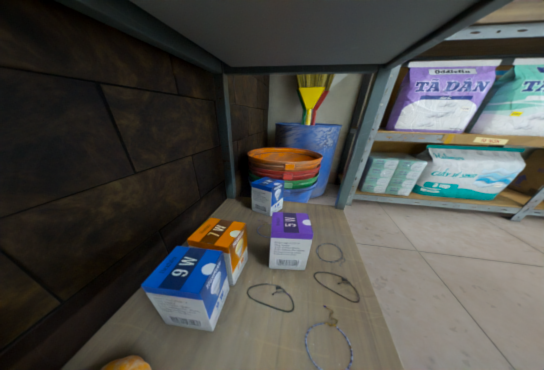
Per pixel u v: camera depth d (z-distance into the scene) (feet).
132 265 0.965
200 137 1.432
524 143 2.286
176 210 1.263
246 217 1.606
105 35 0.693
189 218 1.442
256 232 1.403
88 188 0.715
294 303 0.877
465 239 2.387
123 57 0.769
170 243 1.255
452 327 1.372
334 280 1.005
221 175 1.923
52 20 0.550
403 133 2.486
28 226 0.563
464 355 1.210
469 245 2.274
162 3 0.546
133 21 0.646
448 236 2.440
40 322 0.627
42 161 0.575
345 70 1.193
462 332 1.341
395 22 0.625
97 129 0.715
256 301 0.879
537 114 2.212
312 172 2.182
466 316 1.451
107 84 0.728
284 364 0.661
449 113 2.363
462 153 2.831
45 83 0.557
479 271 1.886
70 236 0.675
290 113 3.686
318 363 0.666
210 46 0.883
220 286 0.785
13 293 0.554
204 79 1.365
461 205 2.880
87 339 0.788
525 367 1.158
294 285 0.970
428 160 2.935
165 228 1.184
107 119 0.745
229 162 1.721
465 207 2.886
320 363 0.666
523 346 1.266
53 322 0.660
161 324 0.777
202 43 0.848
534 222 2.826
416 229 2.579
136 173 0.916
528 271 1.900
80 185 0.685
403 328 1.358
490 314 1.470
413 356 1.199
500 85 2.290
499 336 1.321
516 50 2.446
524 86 2.106
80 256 0.717
